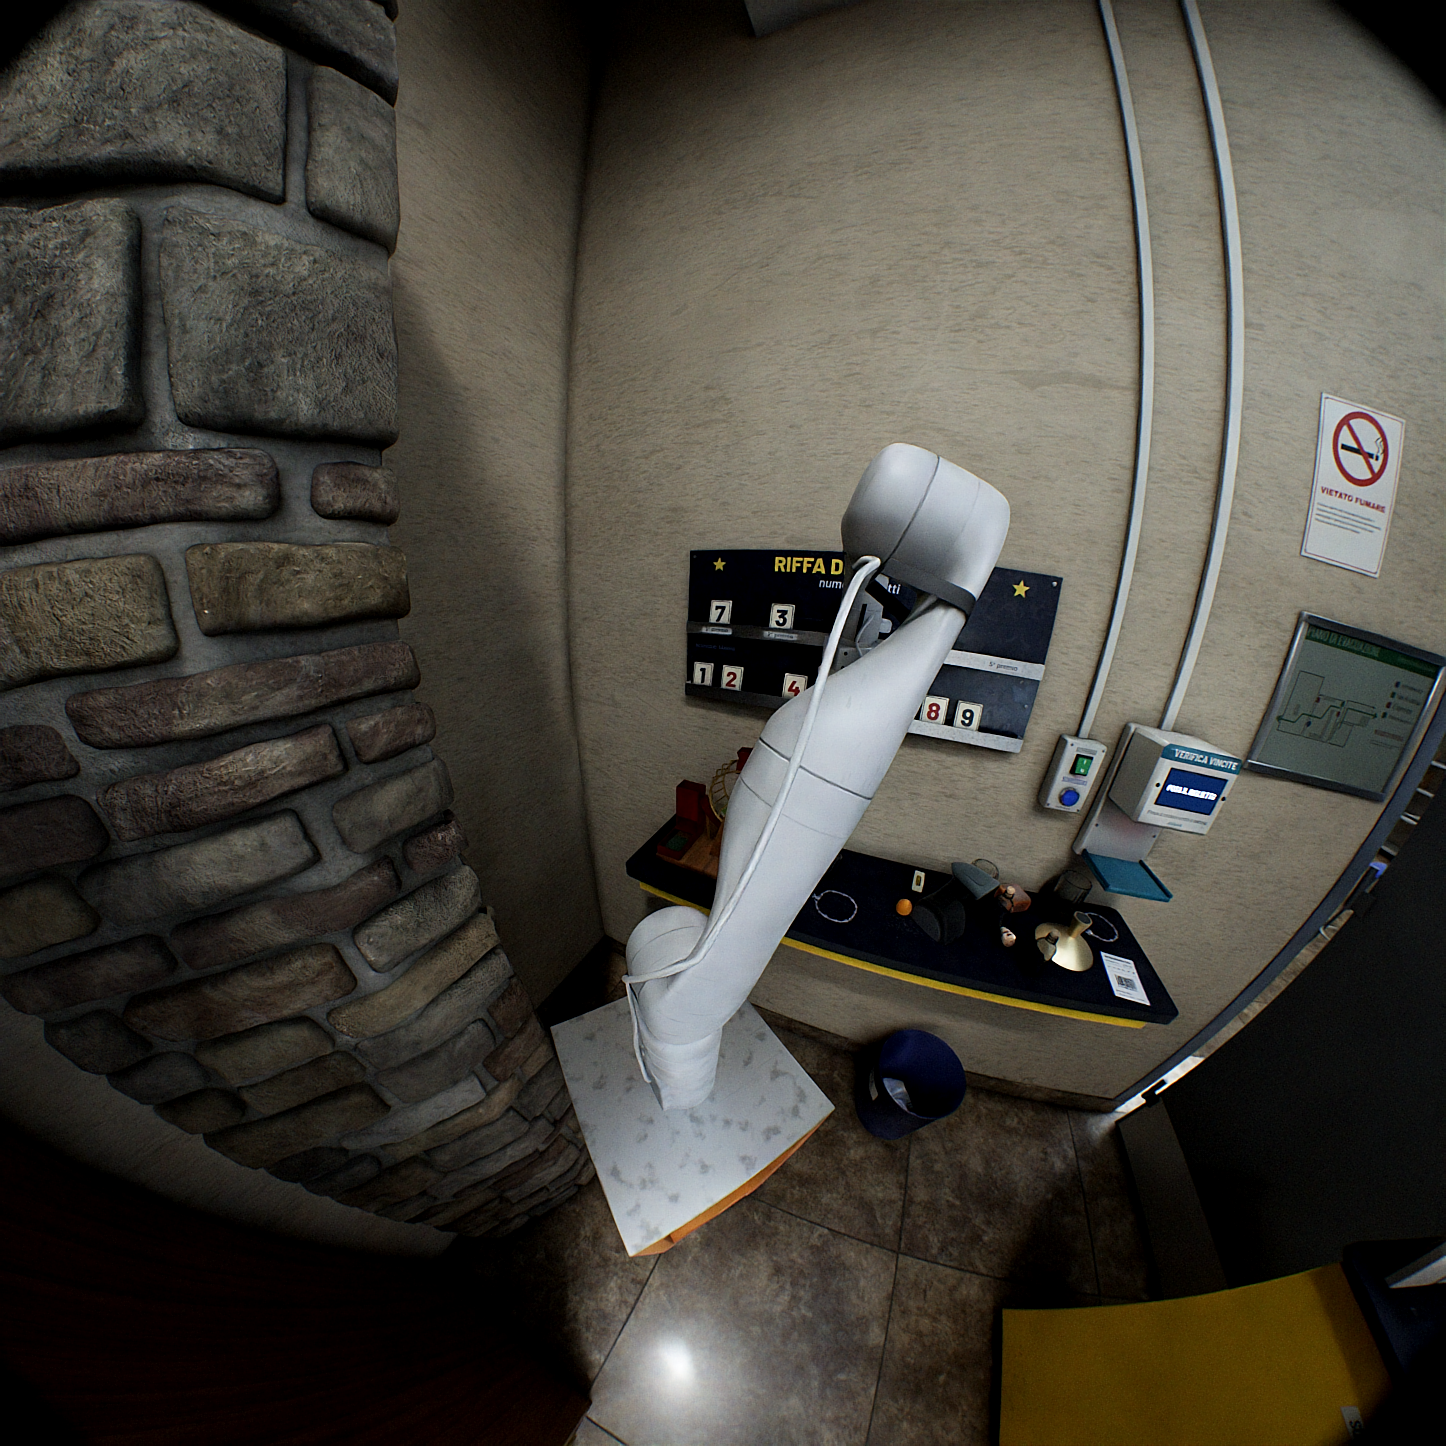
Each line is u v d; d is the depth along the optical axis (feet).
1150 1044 1.862
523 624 2.872
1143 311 0.838
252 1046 0.538
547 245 1.787
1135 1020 1.225
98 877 0.298
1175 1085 1.629
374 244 0.391
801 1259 1.658
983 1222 1.652
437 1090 0.985
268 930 0.566
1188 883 1.563
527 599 2.850
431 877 1.003
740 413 2.089
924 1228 1.734
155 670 0.360
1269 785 1.173
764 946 0.774
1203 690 1.324
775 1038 1.476
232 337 0.278
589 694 3.485
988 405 1.466
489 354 1.854
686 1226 1.671
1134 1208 1.263
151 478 0.267
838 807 0.685
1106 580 1.477
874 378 1.677
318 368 0.429
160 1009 0.375
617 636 3.121
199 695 0.417
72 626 0.228
